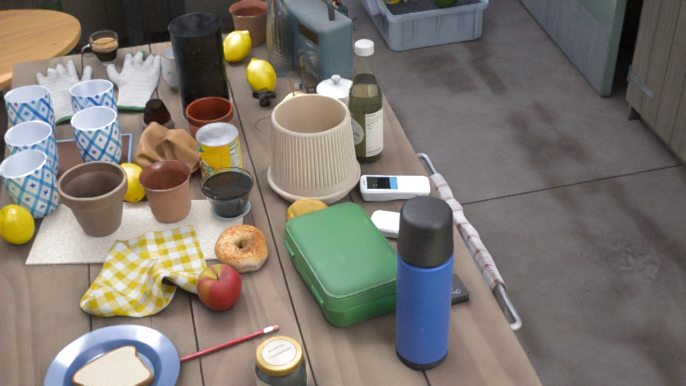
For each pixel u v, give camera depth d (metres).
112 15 3.653
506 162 2.950
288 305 1.406
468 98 3.270
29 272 1.486
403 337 1.268
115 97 1.770
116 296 1.396
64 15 2.945
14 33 2.854
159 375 1.284
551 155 2.973
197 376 1.298
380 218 1.536
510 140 3.050
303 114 1.639
